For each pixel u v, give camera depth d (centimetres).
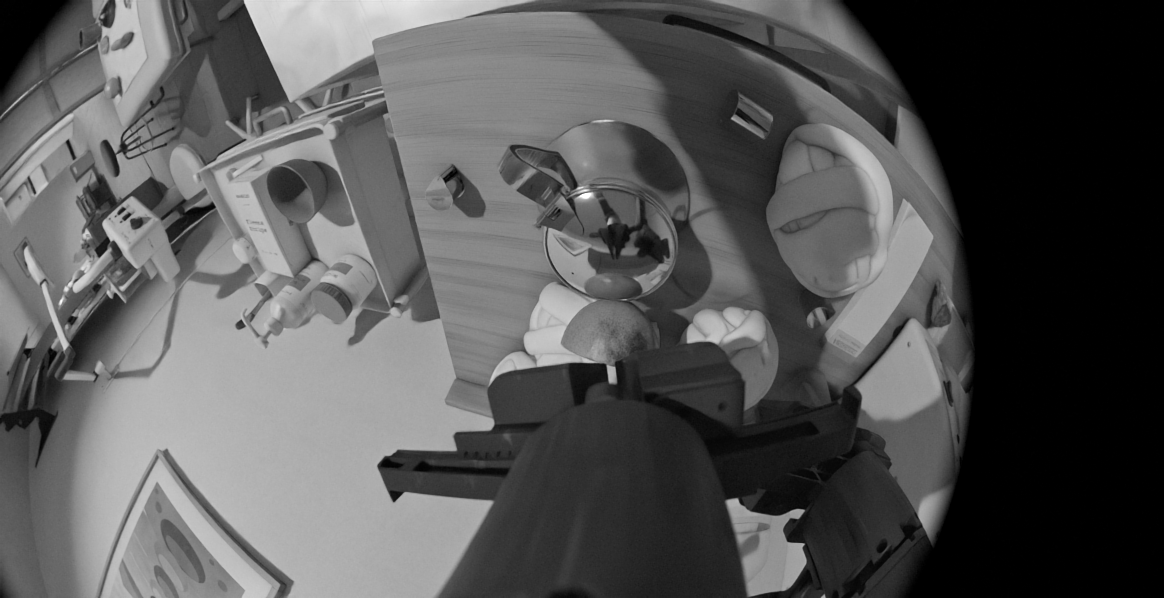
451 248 34.0
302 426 56.2
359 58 22.2
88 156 198.8
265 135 40.1
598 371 13.1
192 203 69.0
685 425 5.7
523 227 28.4
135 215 49.6
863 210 5.6
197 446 55.5
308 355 68.0
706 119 13.6
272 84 100.1
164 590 31.9
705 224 19.6
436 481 10.2
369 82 92.7
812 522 6.1
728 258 20.4
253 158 42.8
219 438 56.4
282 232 50.0
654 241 15.1
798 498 7.7
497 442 9.5
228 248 122.3
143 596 29.5
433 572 37.6
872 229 5.5
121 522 40.0
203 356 75.0
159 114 125.7
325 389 61.2
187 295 102.7
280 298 52.9
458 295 39.6
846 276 8.7
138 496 46.0
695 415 6.6
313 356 67.6
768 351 18.3
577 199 15.9
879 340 12.1
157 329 92.1
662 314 28.5
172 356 78.4
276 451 53.2
